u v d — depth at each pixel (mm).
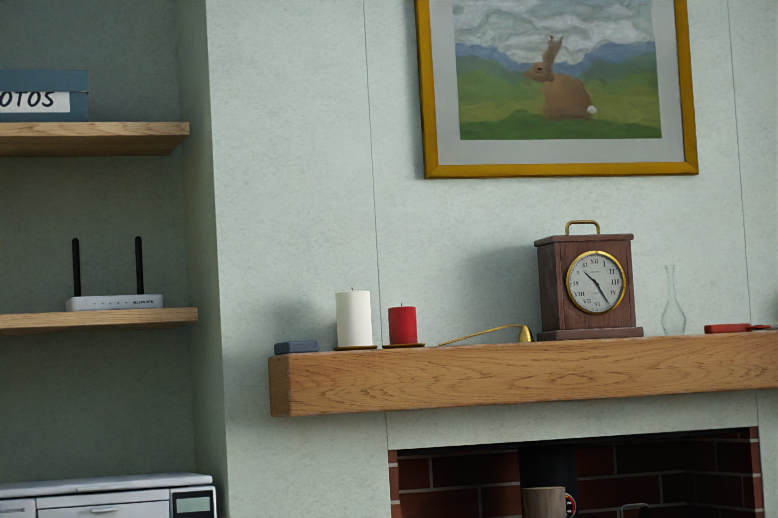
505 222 3436
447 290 3385
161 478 3160
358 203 3348
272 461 3248
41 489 3075
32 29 3551
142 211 3582
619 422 3467
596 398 3278
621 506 3806
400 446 3325
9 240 3495
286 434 3261
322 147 3337
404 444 3328
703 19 3614
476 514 3704
